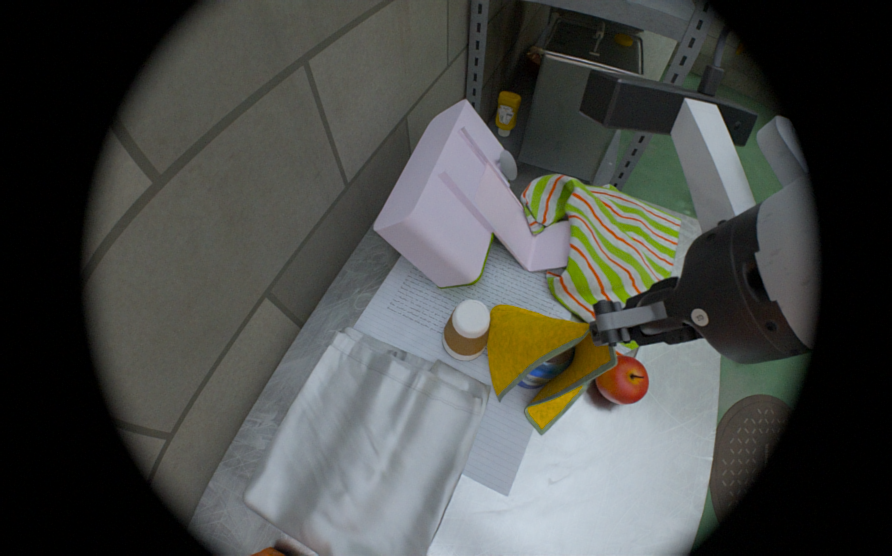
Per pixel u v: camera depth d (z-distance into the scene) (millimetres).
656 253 557
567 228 539
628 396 389
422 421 414
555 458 401
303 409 419
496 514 369
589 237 498
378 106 496
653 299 168
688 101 163
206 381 348
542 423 422
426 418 417
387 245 566
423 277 534
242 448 398
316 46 333
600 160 922
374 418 405
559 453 404
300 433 404
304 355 466
